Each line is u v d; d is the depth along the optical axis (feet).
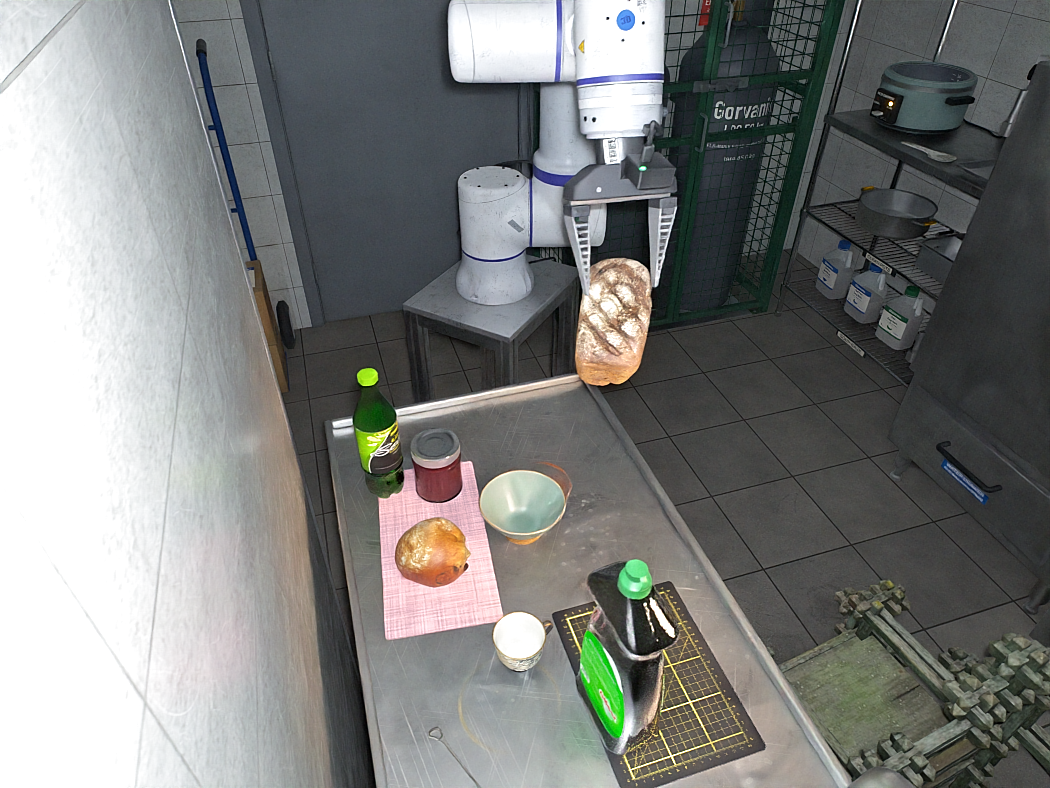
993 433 5.988
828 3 7.759
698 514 7.237
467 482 3.693
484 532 3.429
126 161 1.398
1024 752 5.356
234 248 2.857
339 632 4.297
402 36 8.143
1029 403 5.618
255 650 1.710
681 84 7.781
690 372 9.131
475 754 2.610
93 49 1.318
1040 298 5.366
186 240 1.863
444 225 9.711
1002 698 3.687
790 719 2.706
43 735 0.665
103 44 1.399
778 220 9.321
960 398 6.245
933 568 6.692
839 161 10.390
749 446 8.029
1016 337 5.617
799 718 2.672
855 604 5.286
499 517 3.402
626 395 8.767
